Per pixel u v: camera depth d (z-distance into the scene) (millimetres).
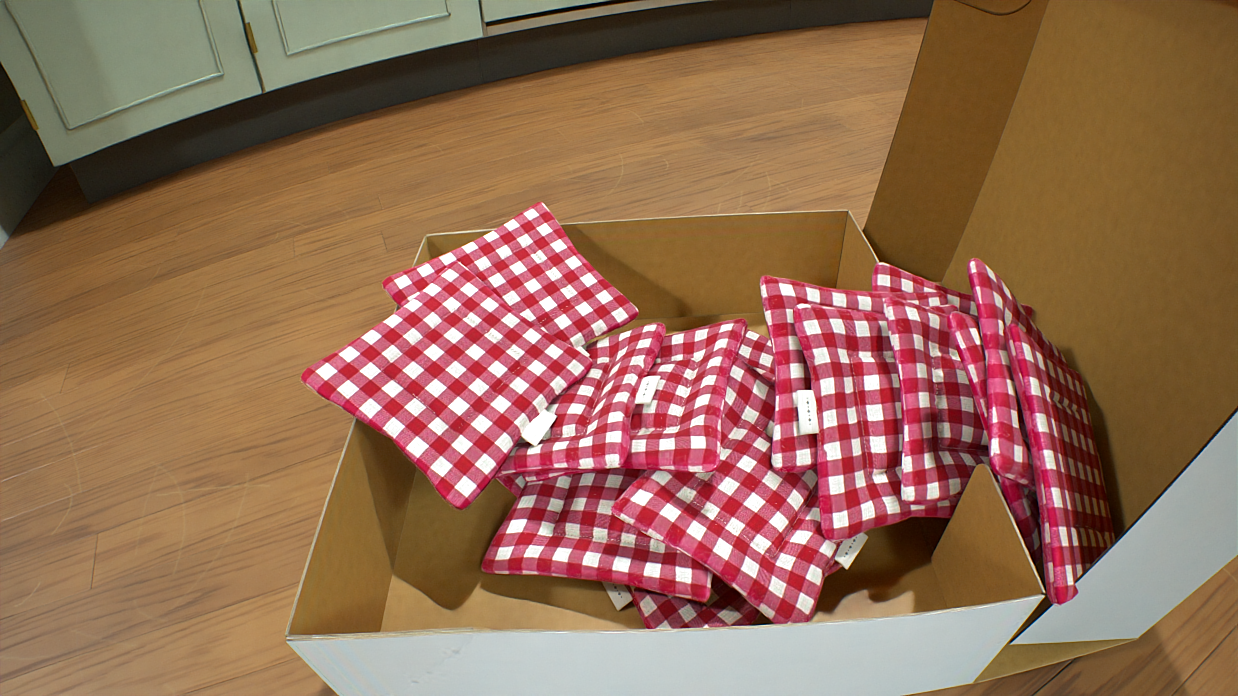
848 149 883
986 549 329
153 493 480
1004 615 279
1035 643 317
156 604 401
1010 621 284
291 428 532
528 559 396
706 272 581
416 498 470
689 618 375
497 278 489
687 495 390
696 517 375
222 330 647
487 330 446
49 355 638
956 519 367
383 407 385
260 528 453
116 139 878
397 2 969
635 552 386
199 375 592
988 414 311
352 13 948
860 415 394
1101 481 351
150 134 962
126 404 565
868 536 423
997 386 316
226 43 884
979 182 527
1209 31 282
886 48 1276
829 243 563
